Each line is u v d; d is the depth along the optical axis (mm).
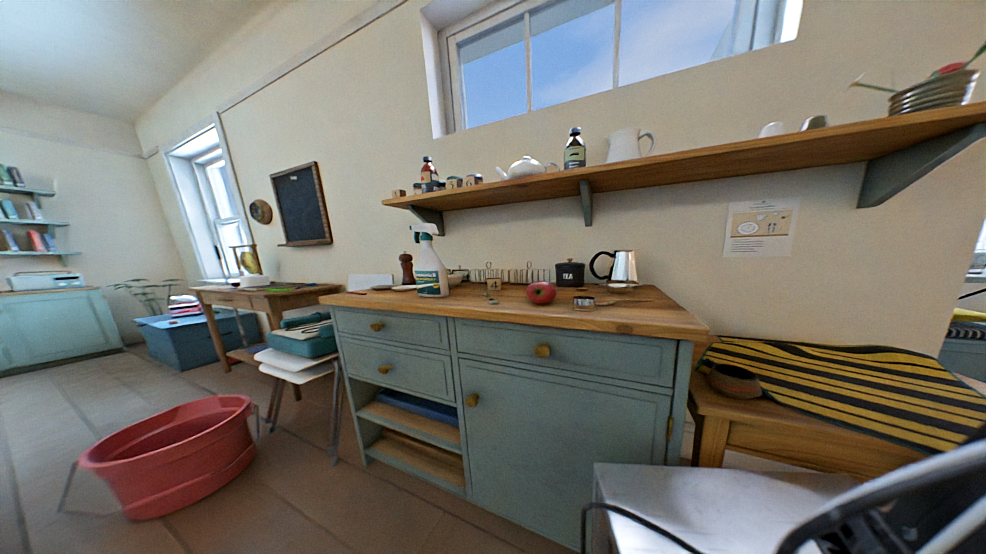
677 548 267
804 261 640
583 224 841
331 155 1266
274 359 886
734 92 625
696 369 502
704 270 731
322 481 800
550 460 516
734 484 337
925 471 124
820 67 560
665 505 312
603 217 811
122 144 2154
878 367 498
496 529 647
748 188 653
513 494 582
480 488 626
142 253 2265
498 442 565
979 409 366
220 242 2313
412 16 928
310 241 1468
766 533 278
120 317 2174
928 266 559
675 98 673
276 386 1030
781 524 287
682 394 385
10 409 1253
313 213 1410
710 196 688
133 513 682
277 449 940
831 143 457
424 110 993
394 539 630
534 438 520
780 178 625
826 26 544
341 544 623
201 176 2206
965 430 326
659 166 558
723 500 316
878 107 540
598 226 823
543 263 929
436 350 588
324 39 1094
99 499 760
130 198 2199
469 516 681
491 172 934
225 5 1194
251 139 1522
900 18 504
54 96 1801
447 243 1089
